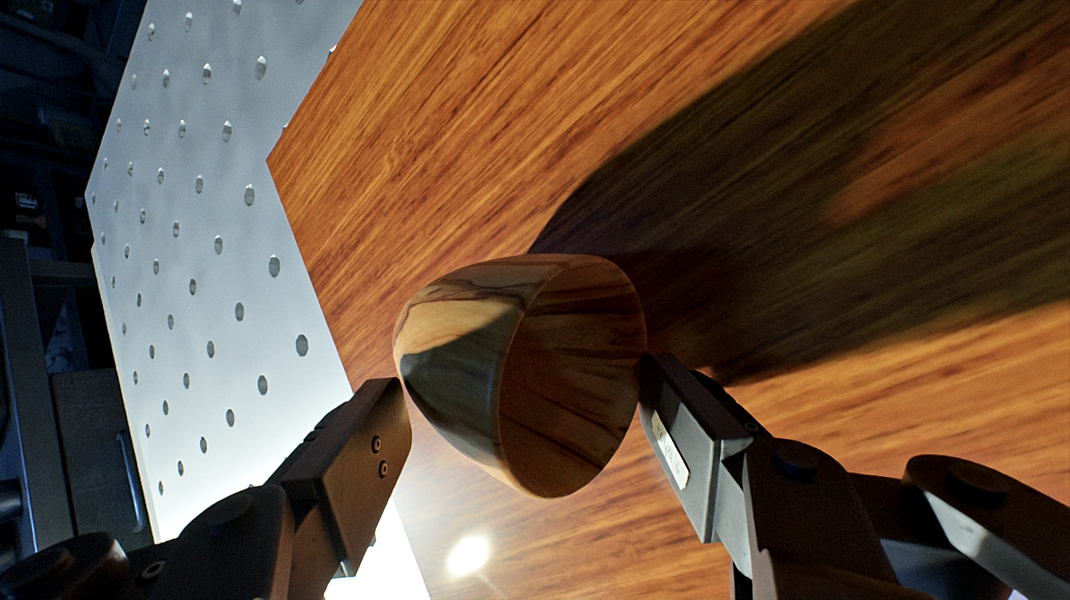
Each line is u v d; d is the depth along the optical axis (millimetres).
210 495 257
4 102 2806
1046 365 70
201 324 256
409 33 149
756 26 91
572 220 117
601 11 110
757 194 92
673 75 101
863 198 82
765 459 52
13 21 1334
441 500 148
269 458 216
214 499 254
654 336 106
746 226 94
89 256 2525
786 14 88
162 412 297
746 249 94
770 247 91
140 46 297
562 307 107
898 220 80
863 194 82
